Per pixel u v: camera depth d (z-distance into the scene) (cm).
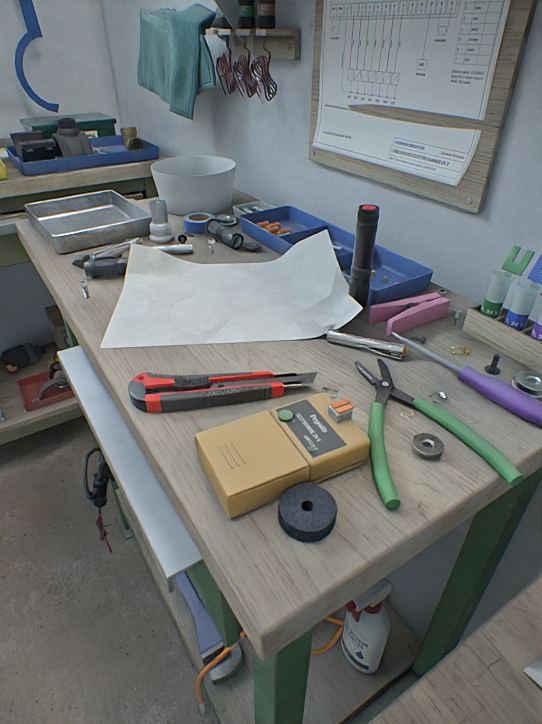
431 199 62.4
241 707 81.6
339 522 32.8
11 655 104.9
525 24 45.7
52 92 143.1
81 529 131.3
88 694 98.8
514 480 34.9
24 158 112.2
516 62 47.5
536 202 51.1
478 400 43.6
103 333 53.2
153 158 122.8
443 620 74.8
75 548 126.5
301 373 45.2
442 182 59.0
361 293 53.5
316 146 75.4
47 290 171.4
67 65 141.8
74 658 104.4
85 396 57.5
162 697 98.3
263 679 43.5
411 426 40.7
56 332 157.3
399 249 70.0
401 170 61.8
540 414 39.8
